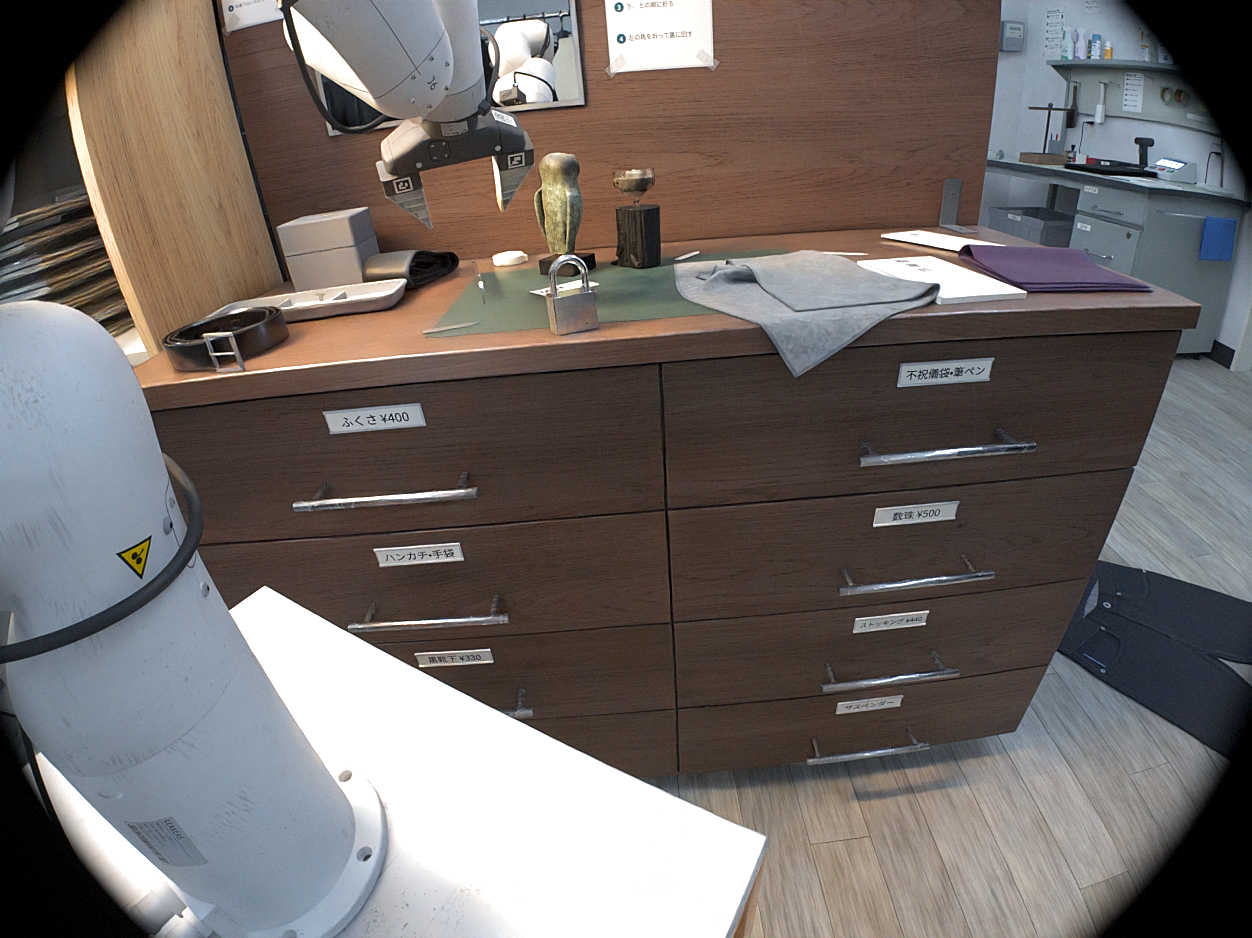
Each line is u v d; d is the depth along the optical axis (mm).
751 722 921
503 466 663
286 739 254
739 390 625
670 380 616
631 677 854
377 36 340
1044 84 3399
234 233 882
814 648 837
